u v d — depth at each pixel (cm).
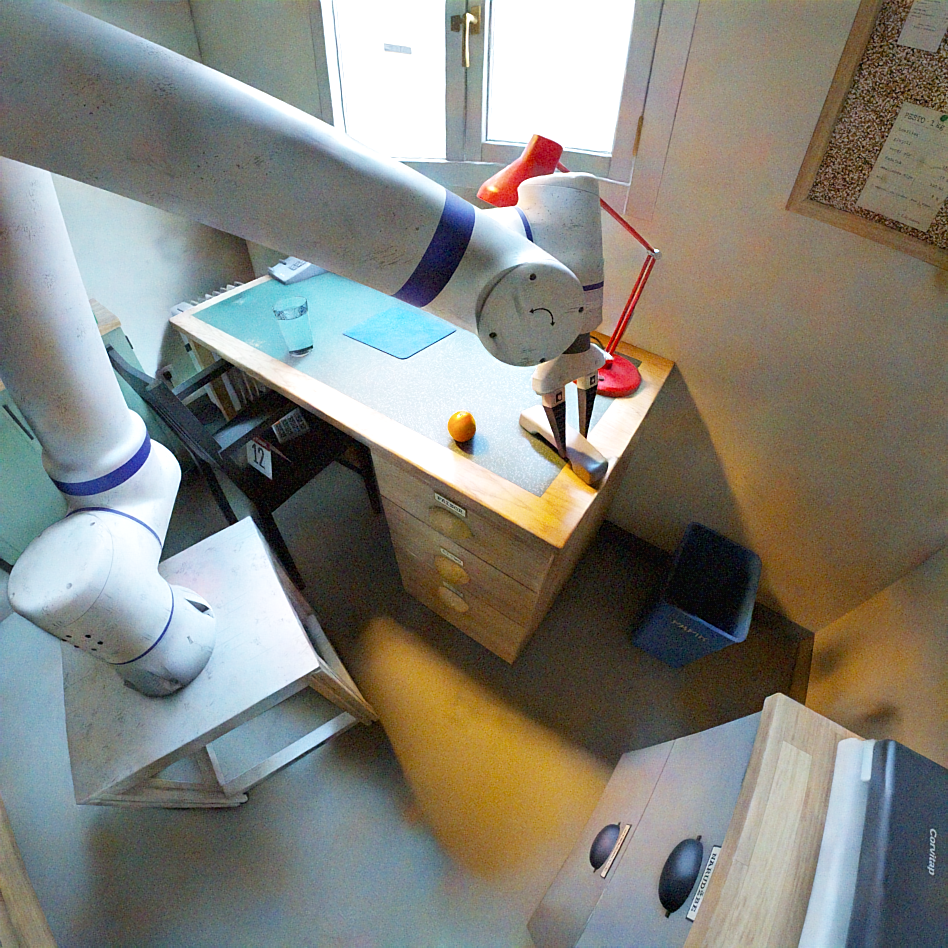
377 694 104.8
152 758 44.8
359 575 131.2
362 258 25.0
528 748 95.6
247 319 101.5
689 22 44.7
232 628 60.7
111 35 12.3
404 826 81.2
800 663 104.0
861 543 81.0
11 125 12.1
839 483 77.8
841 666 84.5
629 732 97.6
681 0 42.9
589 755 93.8
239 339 93.1
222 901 64.4
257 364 84.2
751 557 99.9
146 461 49.4
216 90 15.8
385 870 73.7
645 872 42.0
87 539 39.0
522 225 39.7
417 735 97.5
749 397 82.2
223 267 164.2
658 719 99.6
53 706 88.7
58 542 38.3
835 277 56.6
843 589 91.1
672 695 104.1
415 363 83.4
